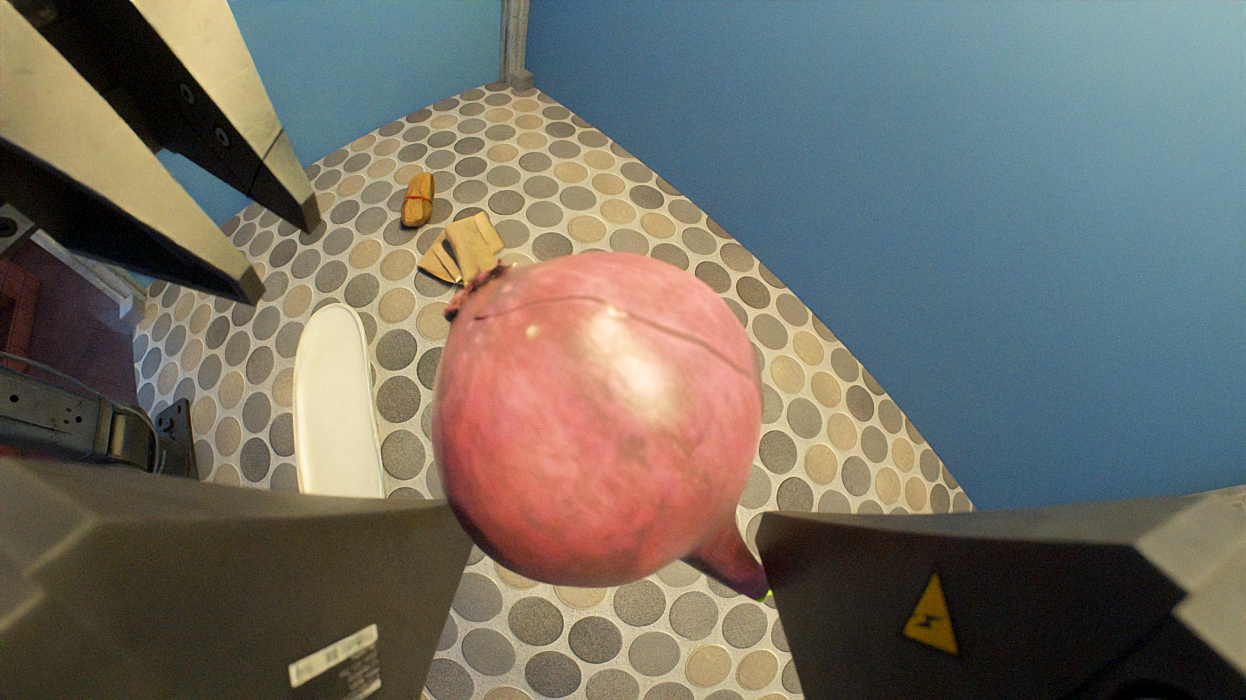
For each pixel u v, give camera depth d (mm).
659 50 495
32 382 110
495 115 681
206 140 54
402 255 508
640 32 492
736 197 576
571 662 332
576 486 54
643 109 594
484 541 62
